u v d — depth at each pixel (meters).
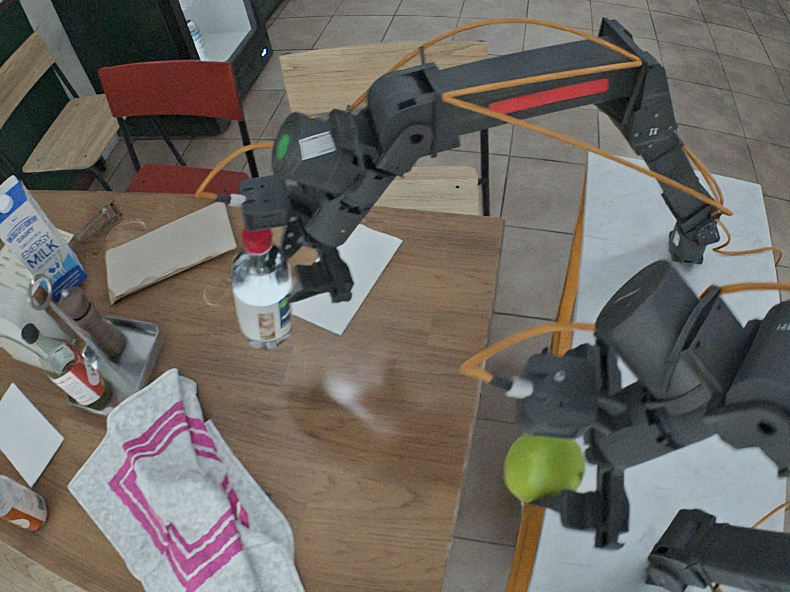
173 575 0.671
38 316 0.799
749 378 0.248
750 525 0.594
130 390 0.842
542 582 0.605
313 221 0.575
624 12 2.617
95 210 1.091
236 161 2.228
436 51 1.194
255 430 0.792
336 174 0.512
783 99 2.168
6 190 0.792
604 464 0.373
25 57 1.650
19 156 1.827
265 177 0.551
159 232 1.010
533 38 2.507
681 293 0.300
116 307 0.941
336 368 0.834
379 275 0.912
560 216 1.896
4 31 1.568
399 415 0.784
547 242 1.843
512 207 1.938
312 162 0.495
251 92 2.488
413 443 0.760
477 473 1.463
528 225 1.889
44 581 0.936
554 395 0.342
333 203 0.556
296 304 0.898
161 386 0.823
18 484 0.688
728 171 1.942
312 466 0.755
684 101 2.182
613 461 0.373
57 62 1.920
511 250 1.840
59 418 0.829
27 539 0.709
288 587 0.657
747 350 0.295
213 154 2.274
